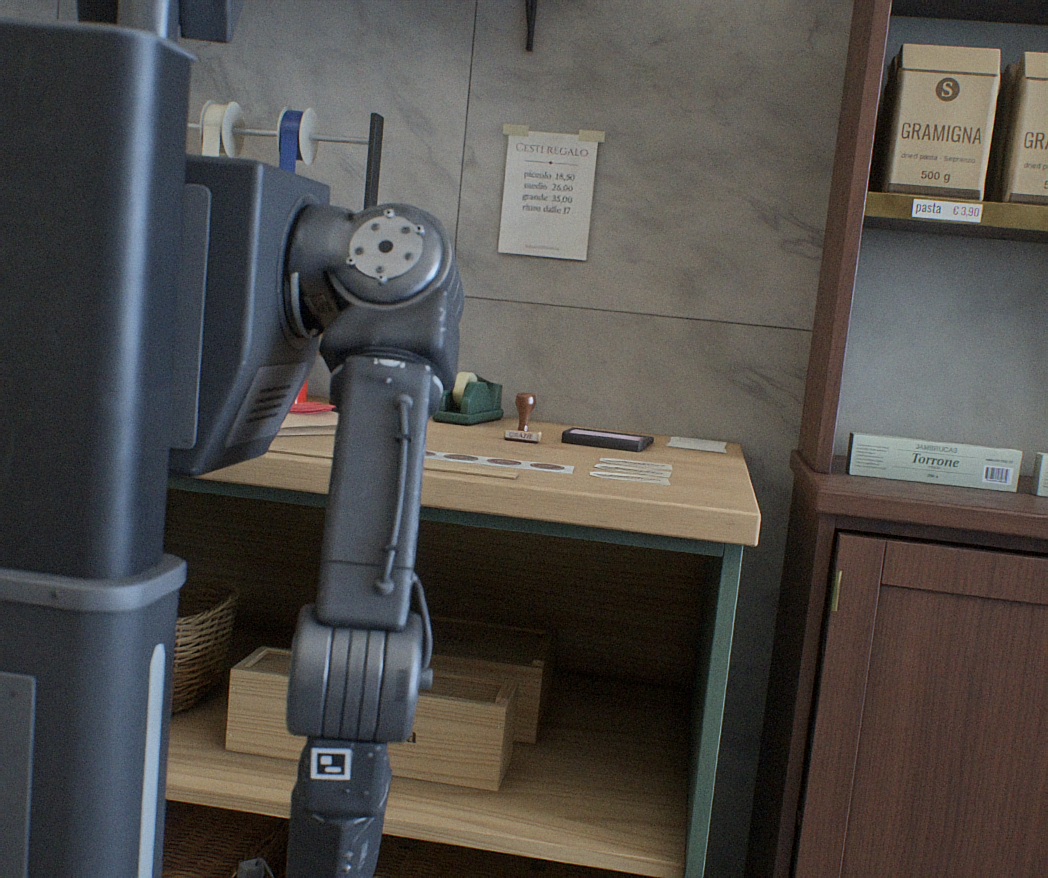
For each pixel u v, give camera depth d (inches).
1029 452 69.12
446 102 72.19
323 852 35.16
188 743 57.22
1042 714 55.09
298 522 75.87
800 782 57.65
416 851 66.87
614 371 72.57
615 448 62.12
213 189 32.53
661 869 49.87
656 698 70.79
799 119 69.44
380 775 32.96
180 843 62.53
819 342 65.57
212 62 73.95
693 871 49.08
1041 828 55.67
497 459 53.22
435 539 74.72
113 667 29.43
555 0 70.64
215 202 32.57
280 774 54.70
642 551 72.96
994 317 68.57
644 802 55.59
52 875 29.85
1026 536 53.80
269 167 33.01
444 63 71.95
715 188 70.54
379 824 36.70
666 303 71.69
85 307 28.68
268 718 56.39
